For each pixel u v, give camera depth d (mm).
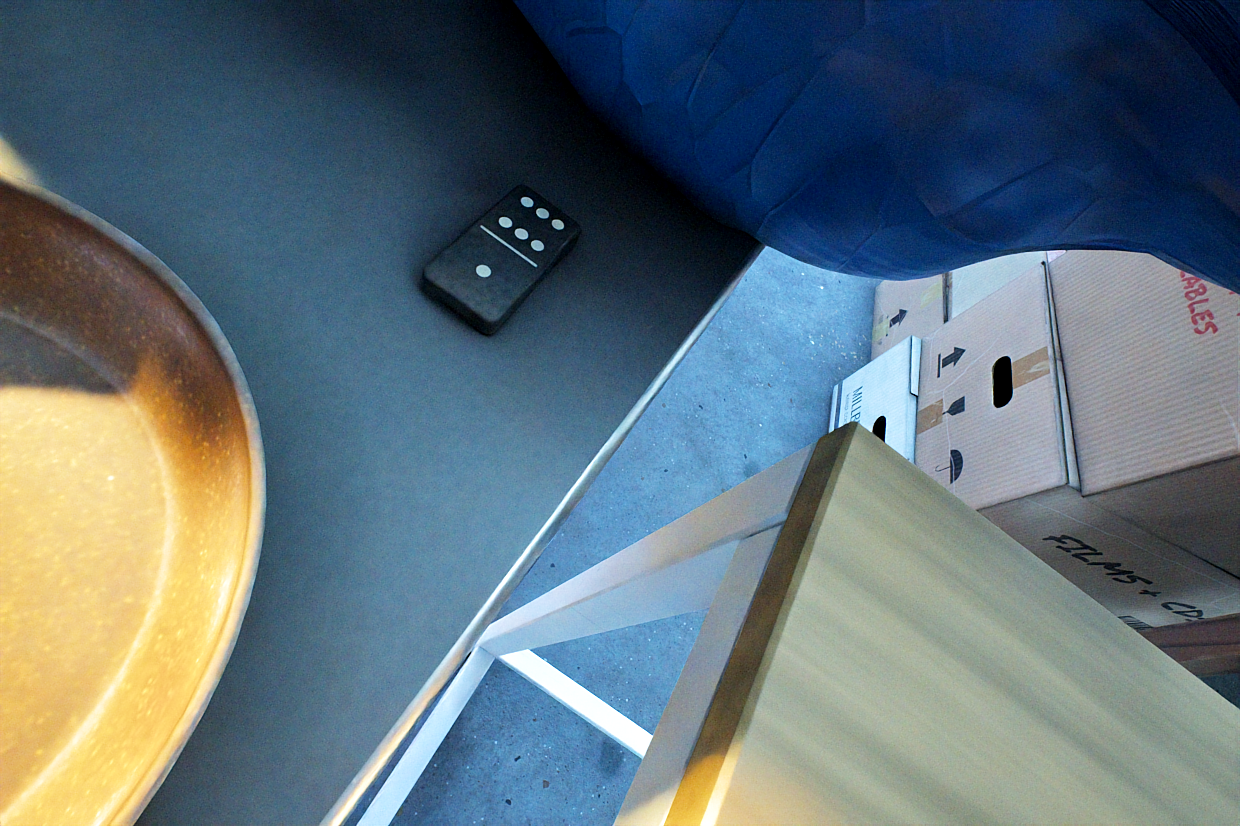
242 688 108
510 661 671
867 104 126
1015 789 121
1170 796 135
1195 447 562
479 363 153
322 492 127
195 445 112
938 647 129
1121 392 656
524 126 196
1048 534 742
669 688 854
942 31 109
